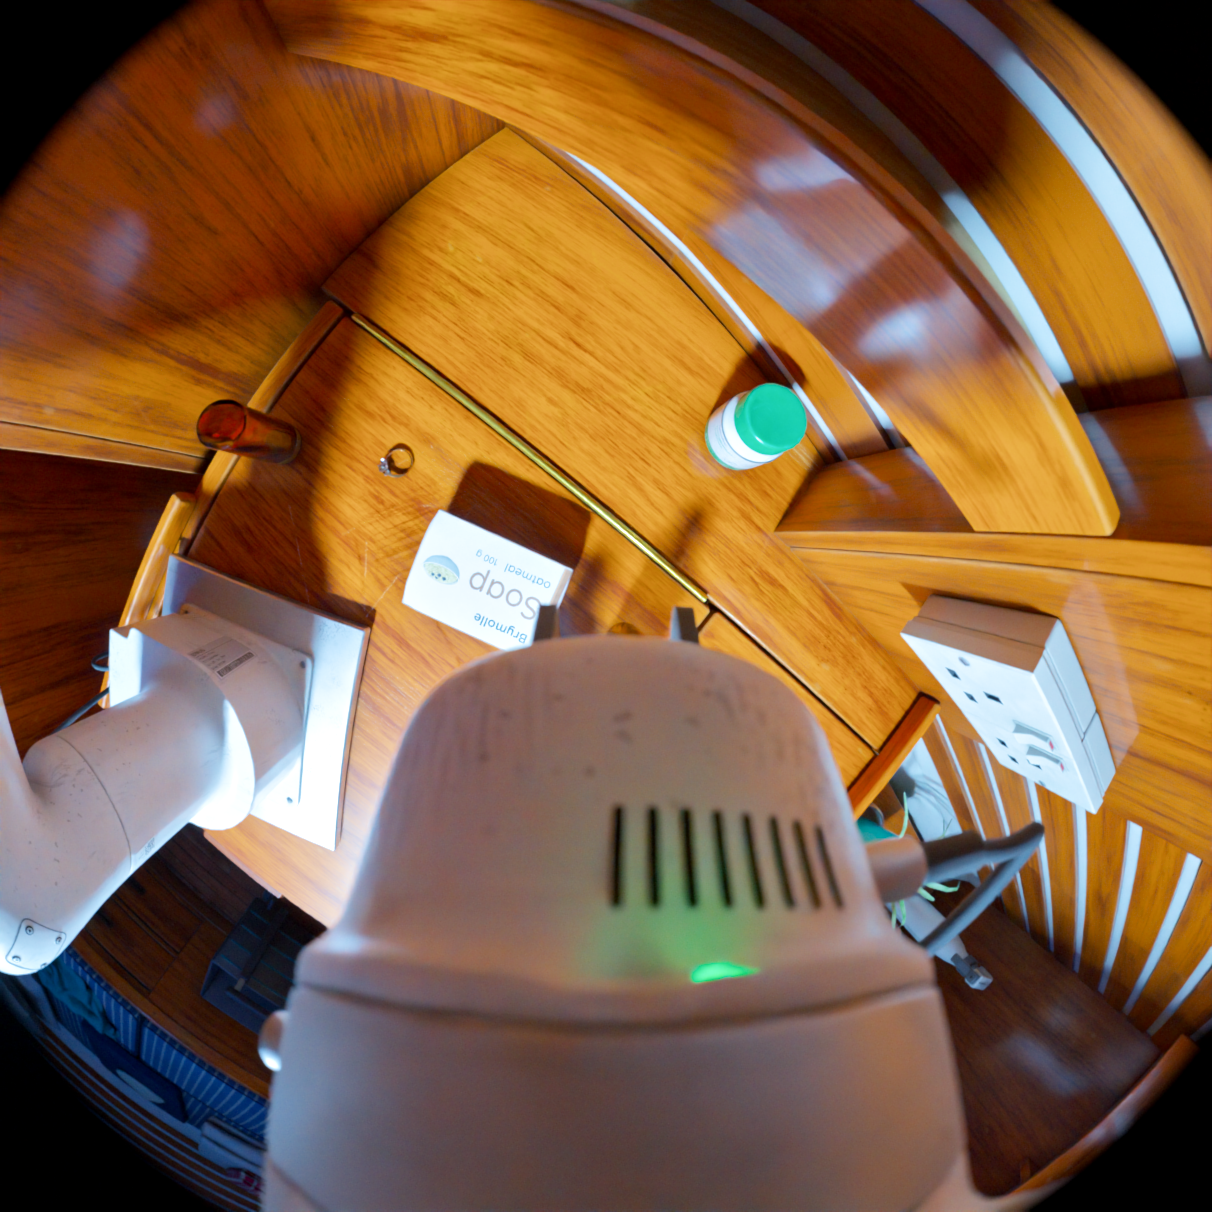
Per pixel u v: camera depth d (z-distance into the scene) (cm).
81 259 8.0
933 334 9.3
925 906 58.6
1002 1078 29.4
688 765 5.2
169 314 16.3
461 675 7.1
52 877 6.9
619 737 5.5
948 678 20.9
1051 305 10.5
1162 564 7.4
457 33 6.9
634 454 31.7
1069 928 31.8
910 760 58.1
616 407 31.1
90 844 9.7
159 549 25.4
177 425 23.1
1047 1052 27.0
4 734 6.9
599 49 6.5
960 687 20.5
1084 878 27.1
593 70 7.3
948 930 6.7
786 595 34.2
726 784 5.1
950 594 20.0
